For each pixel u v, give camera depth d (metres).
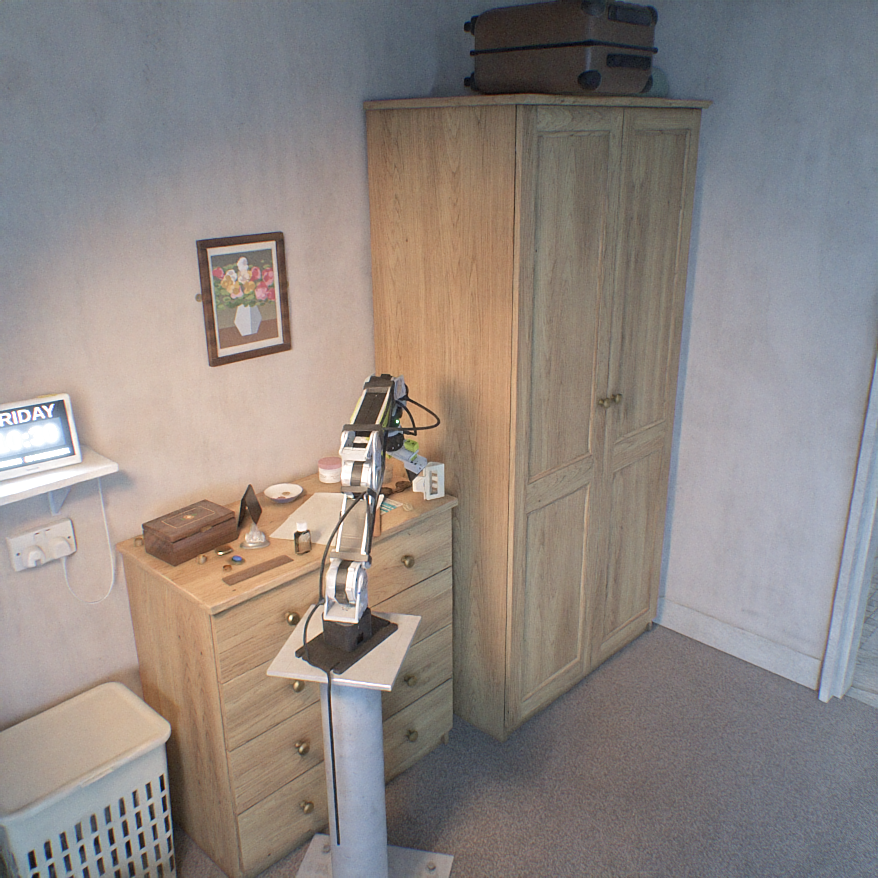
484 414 2.384
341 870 2.014
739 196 2.701
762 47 2.539
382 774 1.966
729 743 2.689
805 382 2.703
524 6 2.032
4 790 1.838
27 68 1.775
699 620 3.198
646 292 2.666
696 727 2.762
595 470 2.677
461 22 2.619
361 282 2.570
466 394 2.414
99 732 2.013
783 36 2.491
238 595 1.908
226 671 1.948
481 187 2.186
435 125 2.241
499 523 2.453
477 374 2.364
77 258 1.940
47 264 1.896
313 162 2.345
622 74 2.026
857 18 2.346
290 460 2.531
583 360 2.497
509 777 2.557
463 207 2.245
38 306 1.903
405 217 2.405
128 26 1.903
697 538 3.131
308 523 2.237
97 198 1.942
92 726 2.033
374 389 1.972
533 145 2.100
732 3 2.567
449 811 2.432
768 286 2.709
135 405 2.128
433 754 2.654
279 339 2.391
